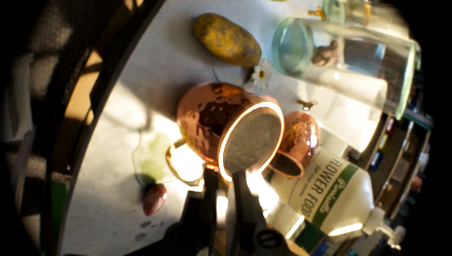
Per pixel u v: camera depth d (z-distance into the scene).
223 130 0.165
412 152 1.797
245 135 0.251
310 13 0.304
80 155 0.206
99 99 0.229
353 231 2.166
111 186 0.227
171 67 0.215
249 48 0.223
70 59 0.771
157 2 0.198
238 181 0.094
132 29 0.241
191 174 0.299
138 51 0.187
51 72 0.733
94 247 0.241
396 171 1.897
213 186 0.088
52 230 0.485
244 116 0.255
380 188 2.115
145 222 0.282
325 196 0.340
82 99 0.767
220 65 0.252
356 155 2.377
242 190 0.087
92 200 0.216
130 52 0.188
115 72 0.201
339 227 0.321
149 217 0.284
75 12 0.689
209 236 0.070
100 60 0.752
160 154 0.252
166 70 0.214
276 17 0.272
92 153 0.198
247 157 0.232
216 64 0.248
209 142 0.173
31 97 0.705
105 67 0.272
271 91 0.330
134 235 0.280
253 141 0.240
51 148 0.855
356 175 0.333
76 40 0.752
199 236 0.063
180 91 0.234
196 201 0.089
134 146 0.226
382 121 2.344
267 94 0.327
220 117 0.170
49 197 0.605
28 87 0.598
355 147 2.415
